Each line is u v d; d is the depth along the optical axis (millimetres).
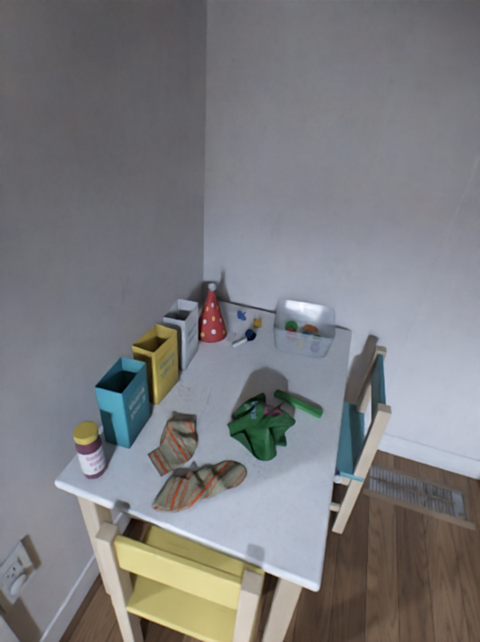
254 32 852
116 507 625
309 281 1122
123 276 779
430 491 1227
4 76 439
